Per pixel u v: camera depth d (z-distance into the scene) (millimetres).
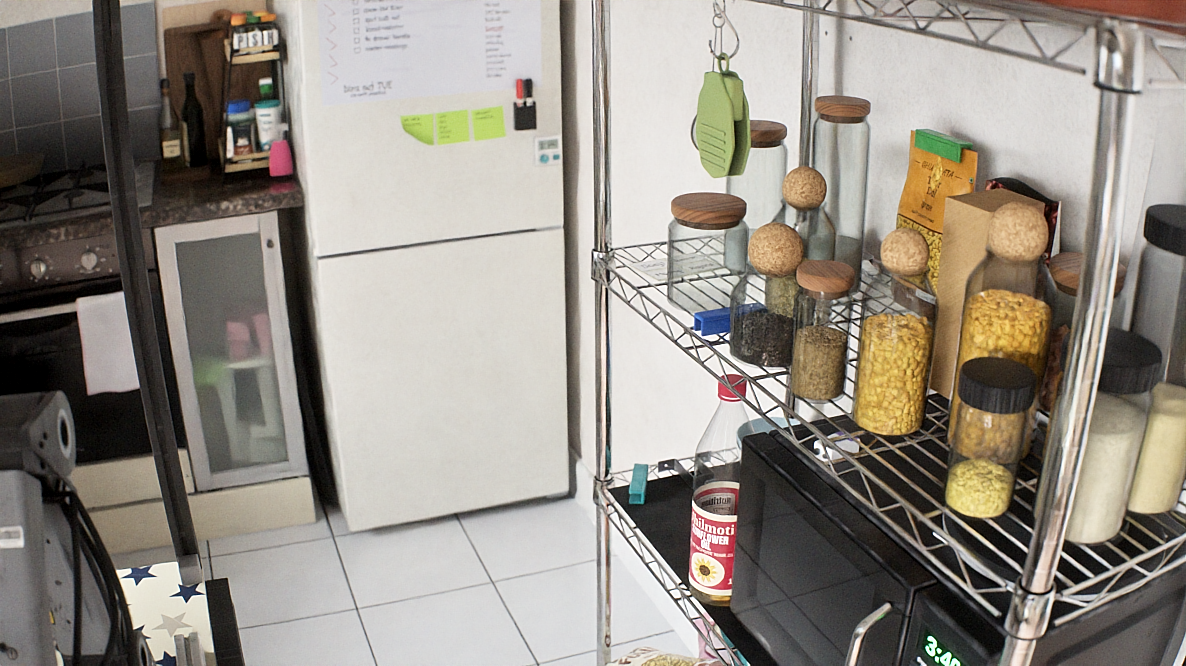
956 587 891
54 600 790
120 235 1104
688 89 1970
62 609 797
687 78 1966
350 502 2670
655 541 1446
